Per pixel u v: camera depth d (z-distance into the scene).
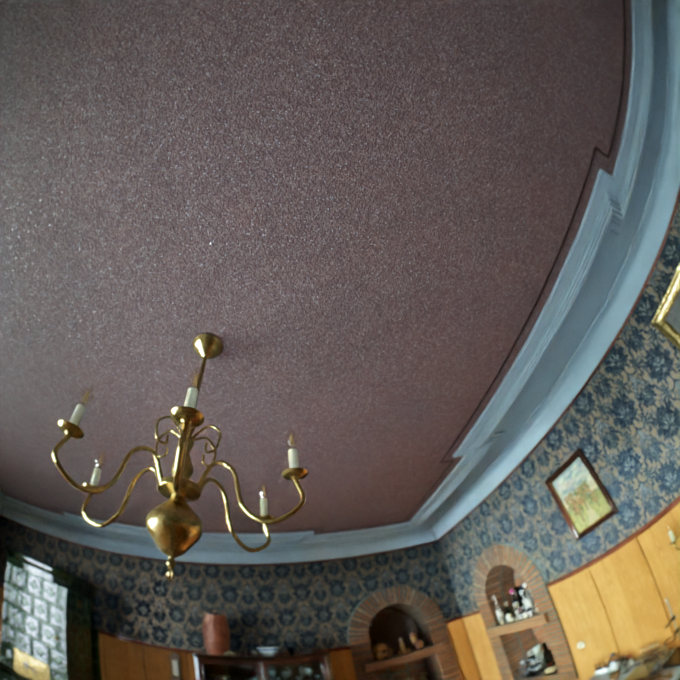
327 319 1.262
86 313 1.039
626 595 0.875
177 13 0.529
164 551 0.562
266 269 1.091
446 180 0.996
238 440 1.638
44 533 2.163
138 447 0.688
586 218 1.138
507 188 1.038
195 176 0.857
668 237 1.076
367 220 1.046
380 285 1.210
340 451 1.853
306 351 1.341
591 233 1.190
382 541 3.209
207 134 0.790
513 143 0.932
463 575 2.653
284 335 1.273
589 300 1.472
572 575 1.391
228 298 1.131
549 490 1.852
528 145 0.939
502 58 0.734
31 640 0.722
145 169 0.804
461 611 2.497
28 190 0.703
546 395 1.958
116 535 2.430
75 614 1.360
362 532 2.901
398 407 1.684
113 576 2.179
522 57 0.727
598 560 1.234
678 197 0.942
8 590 1.000
